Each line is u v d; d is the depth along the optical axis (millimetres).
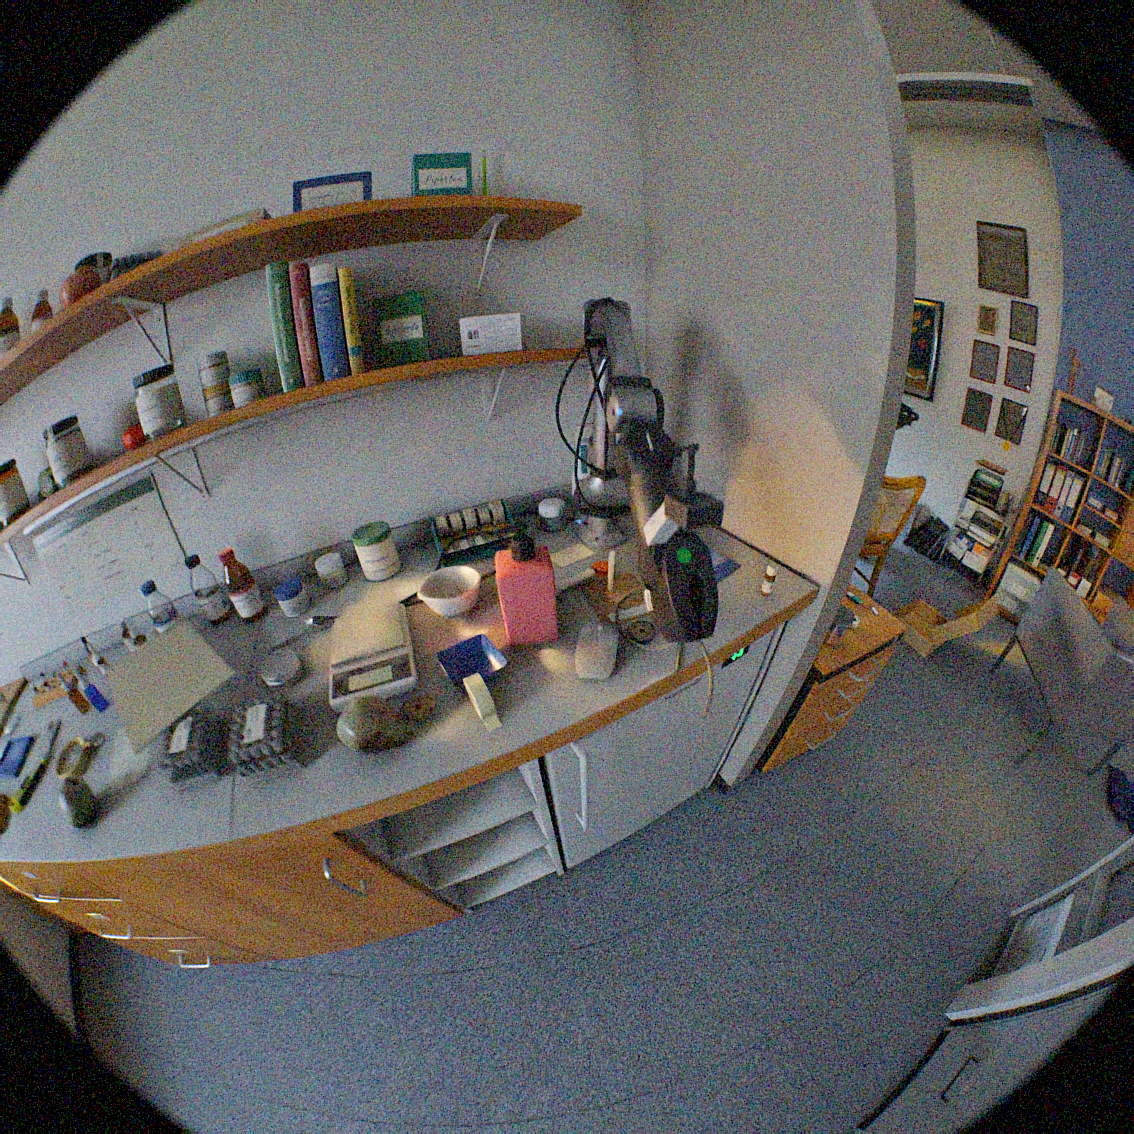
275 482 641
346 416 663
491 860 697
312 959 600
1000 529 1784
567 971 686
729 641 556
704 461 873
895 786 1015
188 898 282
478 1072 402
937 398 2128
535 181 574
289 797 334
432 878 648
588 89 460
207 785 317
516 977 667
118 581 489
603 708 466
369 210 362
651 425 464
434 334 670
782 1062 348
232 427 502
